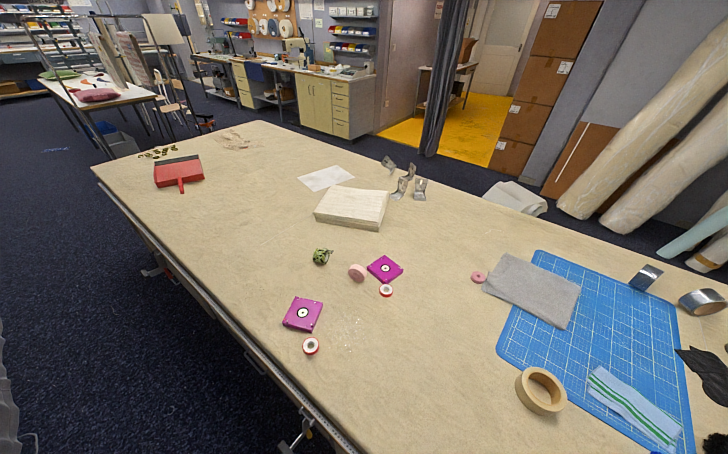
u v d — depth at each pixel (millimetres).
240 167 1683
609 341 816
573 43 2477
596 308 906
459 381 725
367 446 615
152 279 2026
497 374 741
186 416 1351
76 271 2078
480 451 611
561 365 758
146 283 1996
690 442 625
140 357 1575
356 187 1512
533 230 1232
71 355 1579
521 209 2577
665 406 682
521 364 759
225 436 1289
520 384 687
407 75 4454
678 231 2554
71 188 3018
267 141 2019
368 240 1165
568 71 2589
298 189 1486
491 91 6611
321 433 1238
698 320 880
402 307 904
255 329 836
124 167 1663
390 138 4317
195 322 1754
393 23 3647
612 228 2477
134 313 1800
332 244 1142
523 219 1297
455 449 613
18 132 4319
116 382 1468
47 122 4704
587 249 1137
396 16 3634
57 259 2173
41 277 2028
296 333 827
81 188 3021
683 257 2281
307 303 885
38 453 1232
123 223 2544
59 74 3725
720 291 973
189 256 1077
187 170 1565
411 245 1144
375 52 3633
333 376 731
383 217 1296
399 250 1119
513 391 708
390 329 841
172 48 7229
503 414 667
